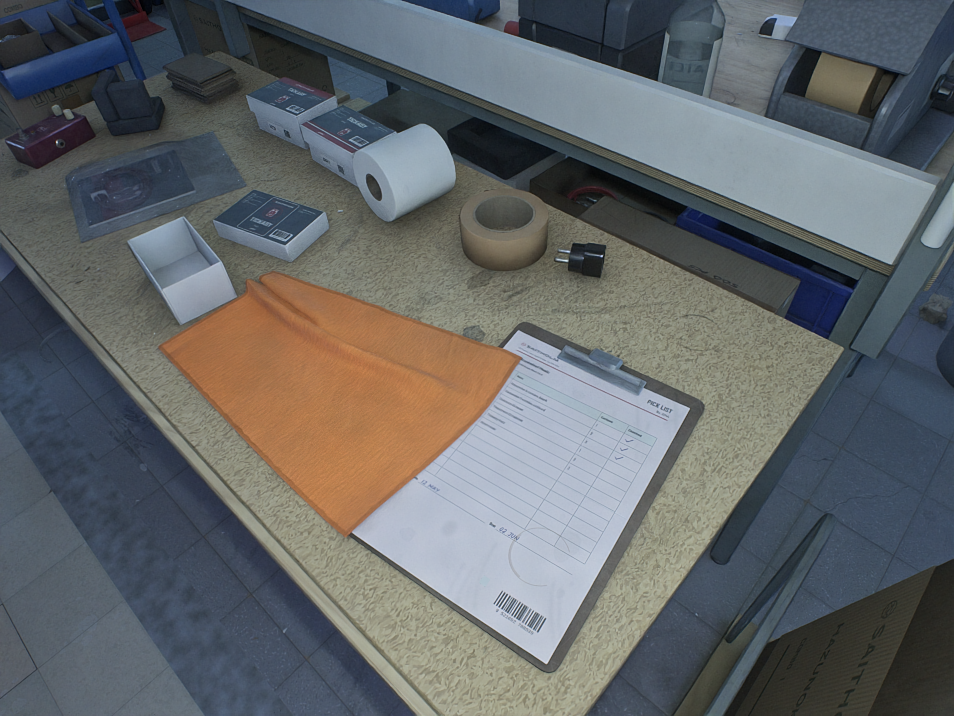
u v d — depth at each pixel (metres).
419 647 0.503
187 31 1.680
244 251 0.857
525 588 0.527
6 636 1.296
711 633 1.253
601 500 0.581
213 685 1.222
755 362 0.690
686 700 1.130
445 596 0.526
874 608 0.803
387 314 0.760
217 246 0.868
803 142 0.652
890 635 0.712
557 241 0.845
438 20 0.913
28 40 1.324
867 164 0.620
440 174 0.855
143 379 0.708
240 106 1.149
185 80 1.163
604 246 0.769
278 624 1.299
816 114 0.674
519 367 0.691
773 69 0.994
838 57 0.650
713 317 0.739
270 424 0.657
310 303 0.769
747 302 0.753
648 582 0.532
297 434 0.647
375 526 0.569
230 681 1.227
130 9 3.808
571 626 0.507
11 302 2.018
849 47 0.620
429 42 0.950
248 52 1.403
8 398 1.742
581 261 0.770
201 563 1.395
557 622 0.507
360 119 0.966
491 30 0.874
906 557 1.338
